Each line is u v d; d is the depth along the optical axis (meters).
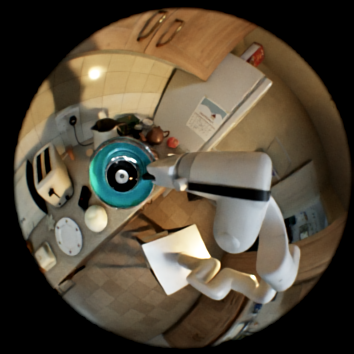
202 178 0.129
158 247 0.536
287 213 1.229
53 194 0.167
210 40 0.133
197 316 0.442
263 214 0.123
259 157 0.084
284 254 0.086
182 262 0.472
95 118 0.408
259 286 0.131
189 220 1.552
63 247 0.147
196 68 0.300
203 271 0.308
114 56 0.154
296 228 2.322
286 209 1.224
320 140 0.417
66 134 0.260
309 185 0.758
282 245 0.102
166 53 0.161
